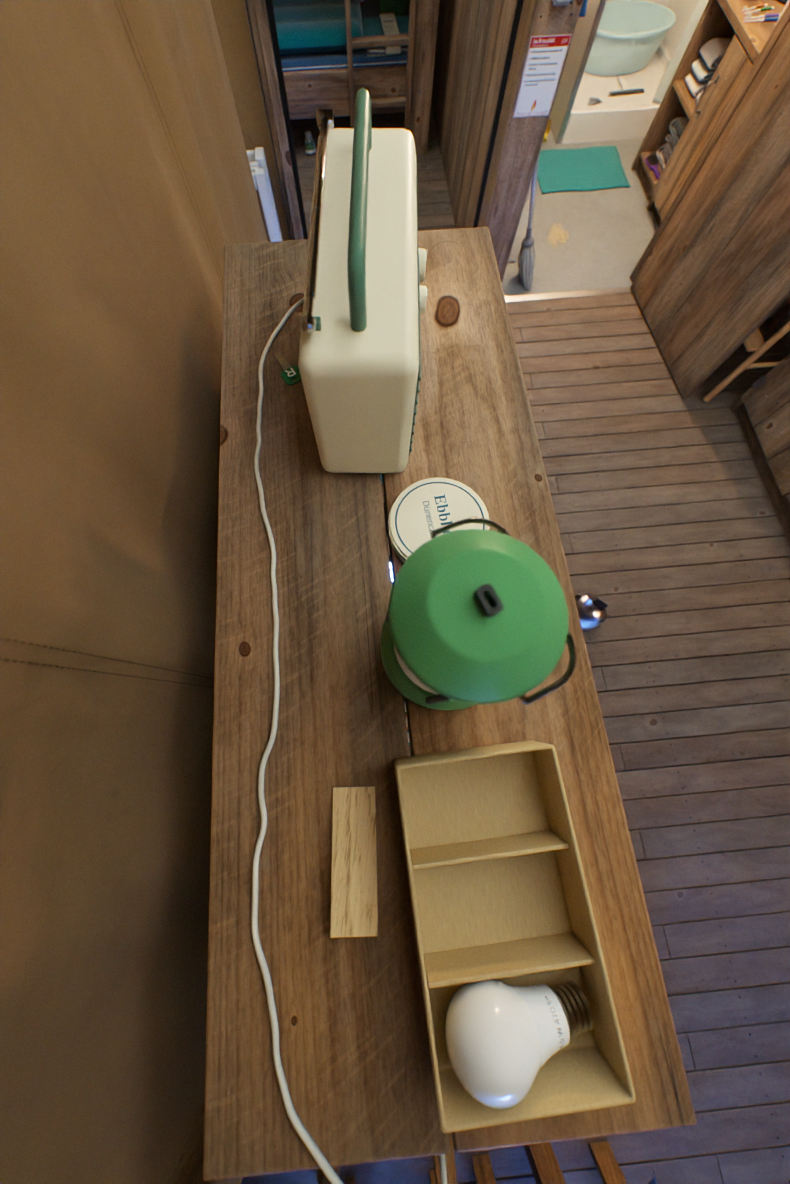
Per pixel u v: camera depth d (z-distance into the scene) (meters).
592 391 2.273
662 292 2.253
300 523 0.416
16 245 0.260
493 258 0.517
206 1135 0.285
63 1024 0.254
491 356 0.474
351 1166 1.386
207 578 0.555
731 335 1.919
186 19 0.685
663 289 2.243
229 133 0.855
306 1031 0.301
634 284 2.436
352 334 0.293
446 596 0.208
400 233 0.321
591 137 2.836
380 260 0.313
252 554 0.406
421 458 0.436
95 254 0.350
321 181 0.318
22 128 0.279
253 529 0.414
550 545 0.407
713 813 1.680
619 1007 0.304
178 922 0.402
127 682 0.326
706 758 1.739
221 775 0.350
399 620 0.217
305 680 0.372
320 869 0.330
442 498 0.411
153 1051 0.348
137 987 0.339
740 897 1.597
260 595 0.394
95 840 0.284
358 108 0.300
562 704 0.364
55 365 0.289
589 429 2.203
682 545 2.012
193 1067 0.399
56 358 0.290
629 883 0.326
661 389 2.274
